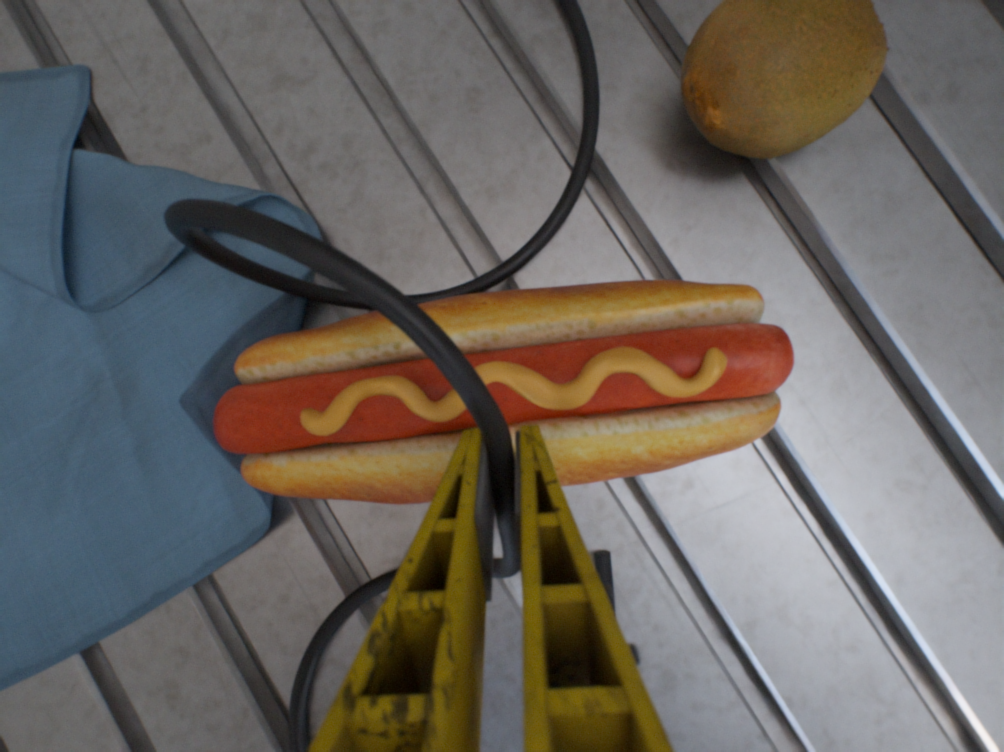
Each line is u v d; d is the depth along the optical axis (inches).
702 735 7.06
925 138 7.35
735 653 7.53
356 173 7.77
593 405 5.65
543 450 4.23
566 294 5.99
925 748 6.86
